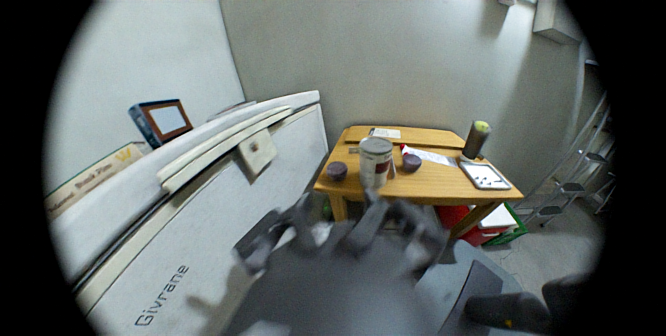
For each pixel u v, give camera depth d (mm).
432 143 378
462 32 191
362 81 499
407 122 548
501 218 249
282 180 346
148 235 50
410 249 50
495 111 293
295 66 524
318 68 509
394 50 360
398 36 314
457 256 262
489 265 174
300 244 52
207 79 430
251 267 51
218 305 102
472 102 338
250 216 229
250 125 195
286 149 358
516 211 371
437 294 195
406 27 277
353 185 302
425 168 300
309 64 504
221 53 447
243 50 491
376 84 487
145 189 55
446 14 176
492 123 330
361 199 343
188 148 109
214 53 407
